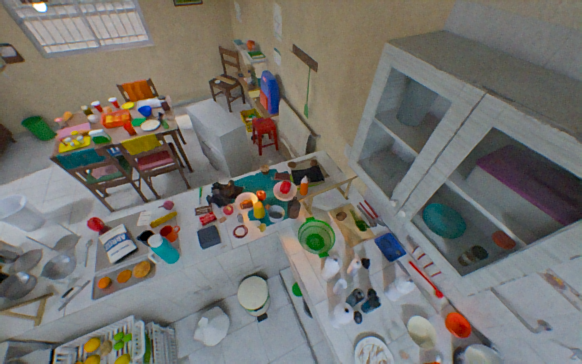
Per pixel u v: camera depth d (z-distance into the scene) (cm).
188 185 285.4
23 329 113.9
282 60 226.2
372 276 133.5
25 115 332.7
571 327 78.2
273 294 210.7
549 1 59.9
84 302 122.2
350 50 133.9
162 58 353.2
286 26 196.2
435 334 110.4
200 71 389.6
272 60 250.4
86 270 133.1
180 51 356.5
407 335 114.9
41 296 121.7
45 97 327.6
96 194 242.5
